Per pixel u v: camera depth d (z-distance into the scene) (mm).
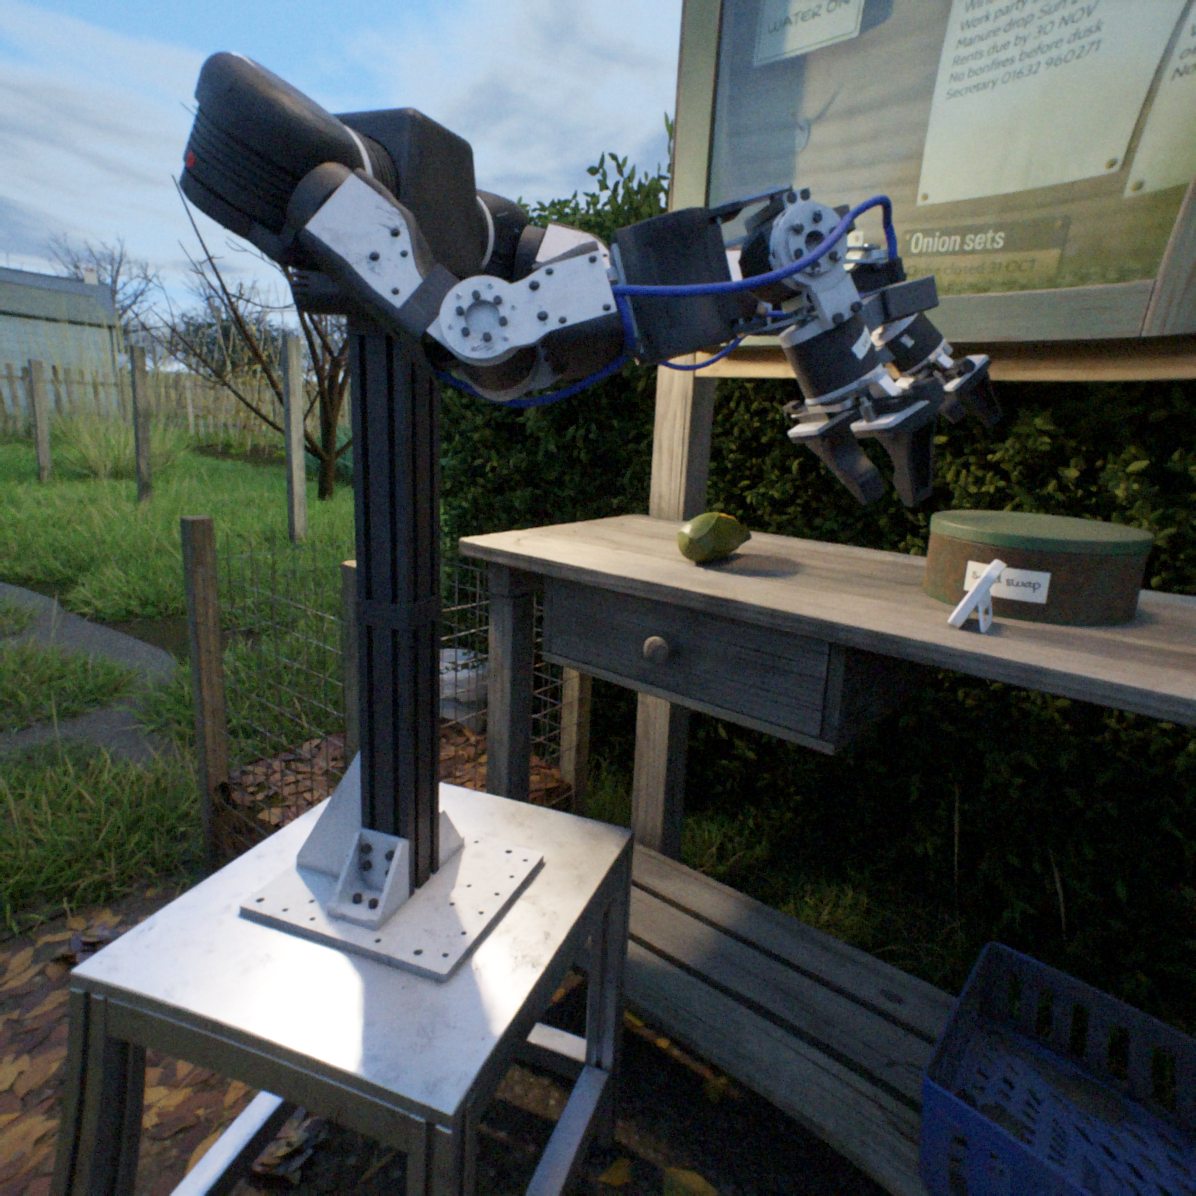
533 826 1016
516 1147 1106
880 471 1533
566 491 2047
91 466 7745
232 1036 691
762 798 1916
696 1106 1179
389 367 736
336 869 877
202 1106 1163
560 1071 1092
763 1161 1108
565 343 525
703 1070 1240
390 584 776
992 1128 832
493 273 841
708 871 1751
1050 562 765
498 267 842
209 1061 710
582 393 2016
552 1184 915
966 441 1445
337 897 819
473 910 833
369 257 541
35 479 7486
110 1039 760
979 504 1372
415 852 858
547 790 1595
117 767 2023
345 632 1164
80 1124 785
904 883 1641
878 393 545
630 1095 1191
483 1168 1079
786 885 1706
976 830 1541
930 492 576
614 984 1028
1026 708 1415
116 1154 806
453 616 2429
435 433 784
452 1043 676
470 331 522
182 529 1465
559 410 1977
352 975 749
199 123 551
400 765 815
